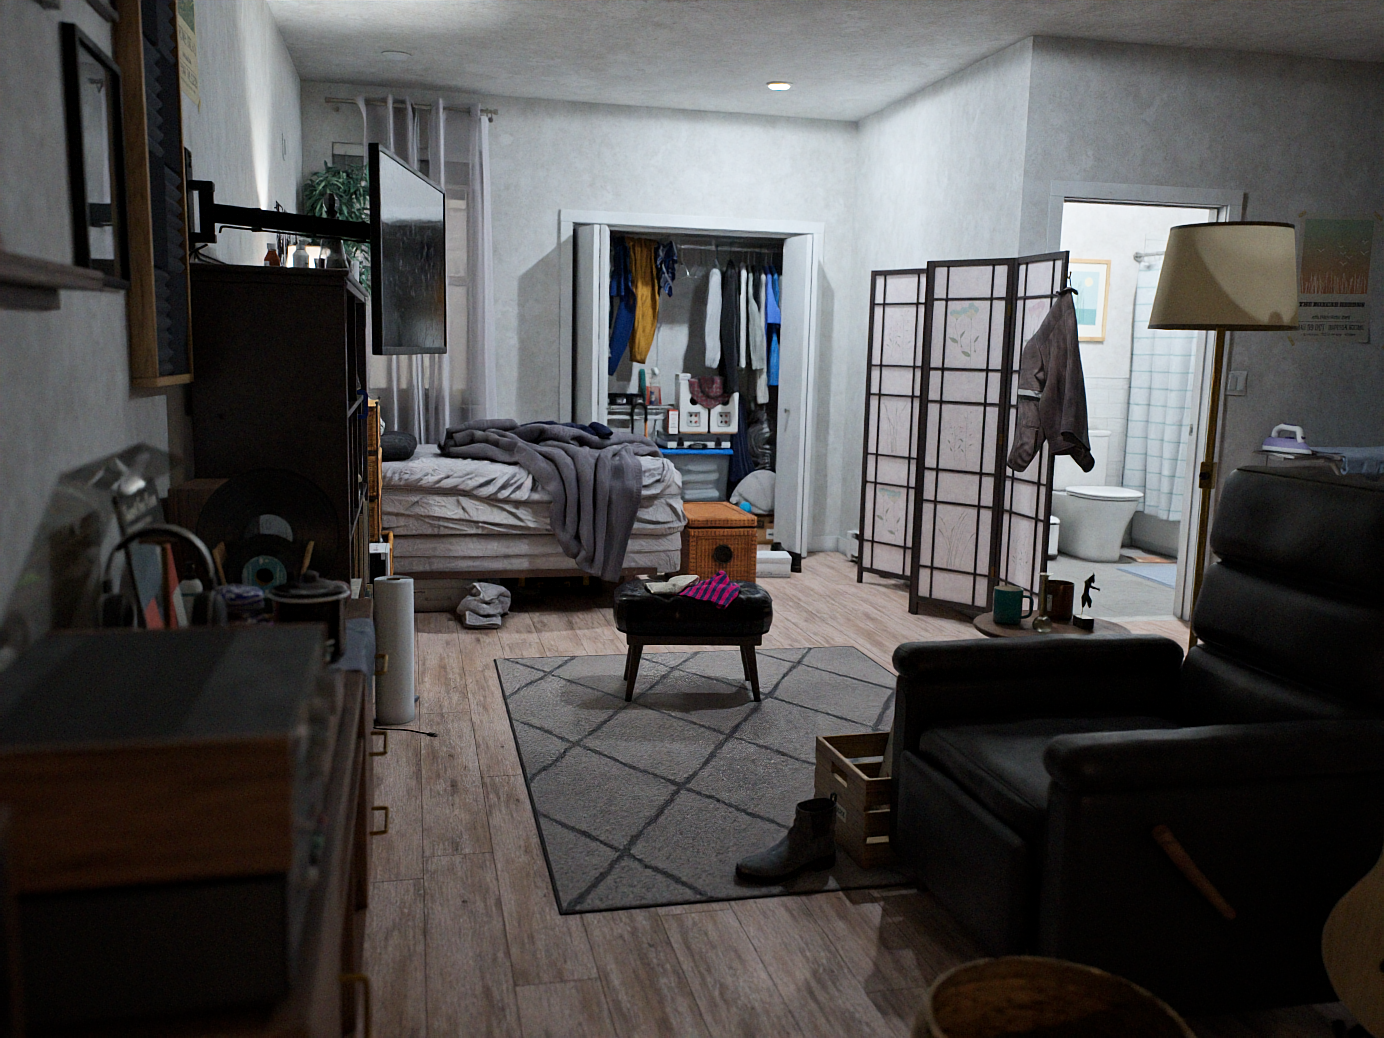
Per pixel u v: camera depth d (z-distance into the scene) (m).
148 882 1.047
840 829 3.177
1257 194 5.786
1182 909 2.230
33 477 1.882
